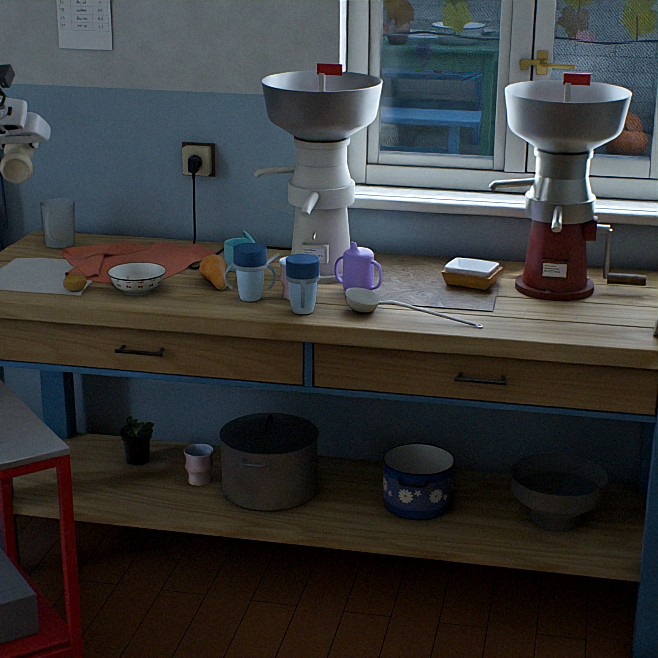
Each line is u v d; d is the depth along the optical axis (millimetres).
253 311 3061
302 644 3202
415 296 3158
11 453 2770
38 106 3581
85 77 3526
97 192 3631
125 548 3628
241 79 3441
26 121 2995
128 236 3629
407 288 3214
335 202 3203
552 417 3584
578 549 3195
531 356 2902
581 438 3587
